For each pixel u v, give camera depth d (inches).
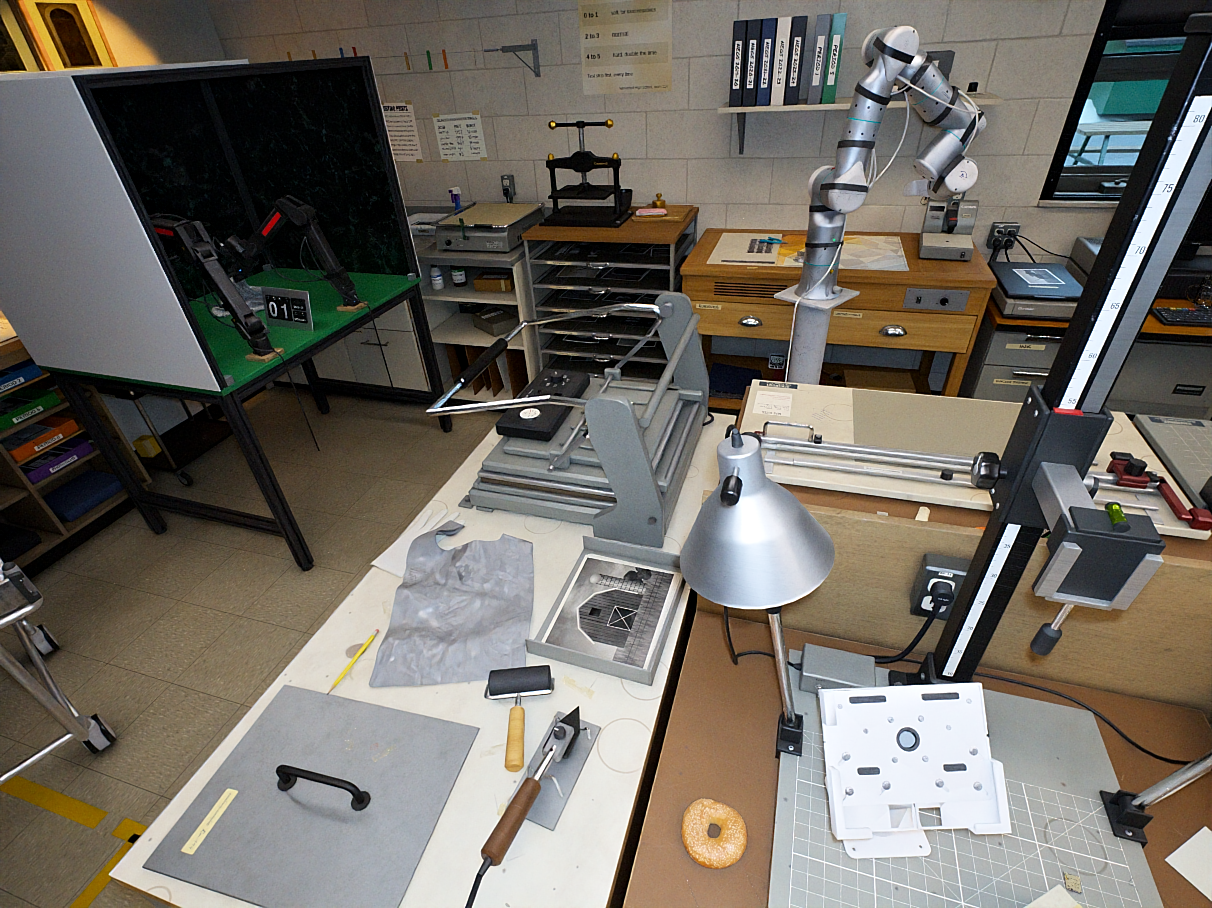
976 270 92.22
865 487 49.04
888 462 51.21
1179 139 18.85
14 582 54.80
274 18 123.47
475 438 127.83
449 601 47.68
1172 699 37.57
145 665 83.81
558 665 42.56
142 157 97.26
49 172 65.65
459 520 56.09
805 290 87.06
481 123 122.88
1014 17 90.66
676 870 31.70
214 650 85.29
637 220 112.25
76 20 103.80
